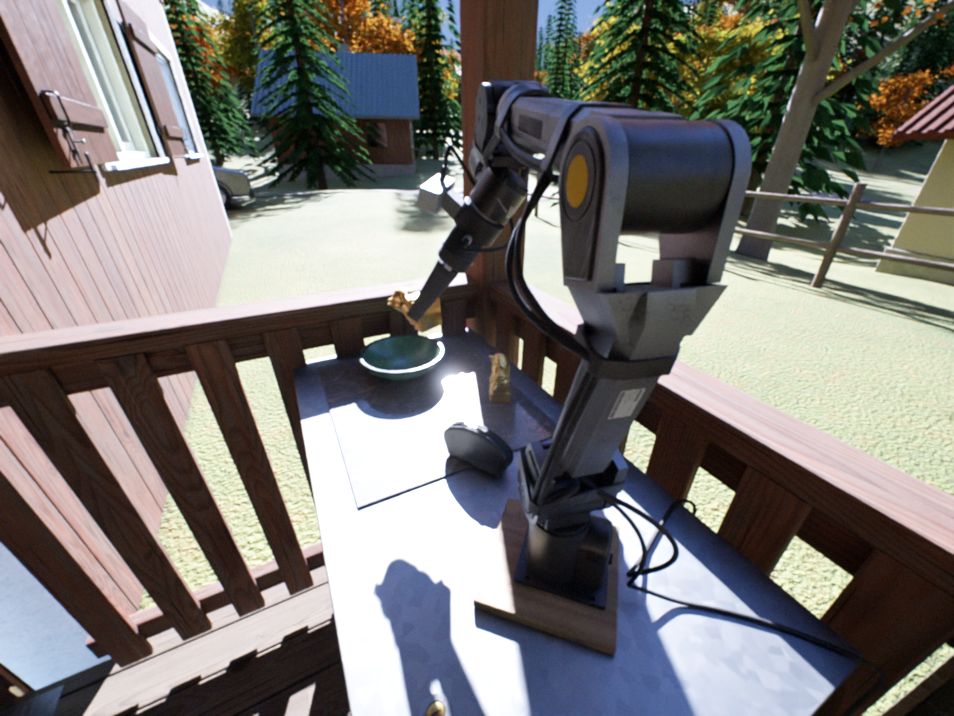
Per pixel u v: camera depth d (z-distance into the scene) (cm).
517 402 74.9
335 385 79.8
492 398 74.2
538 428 67.9
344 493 55.3
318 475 58.3
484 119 40.6
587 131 19.4
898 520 35.4
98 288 146.1
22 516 74.7
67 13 198.4
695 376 57.7
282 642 111.4
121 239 179.1
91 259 146.3
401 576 44.6
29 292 106.9
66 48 150.5
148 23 374.5
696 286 23.4
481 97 40.8
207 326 74.8
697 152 19.2
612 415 26.9
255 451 91.0
